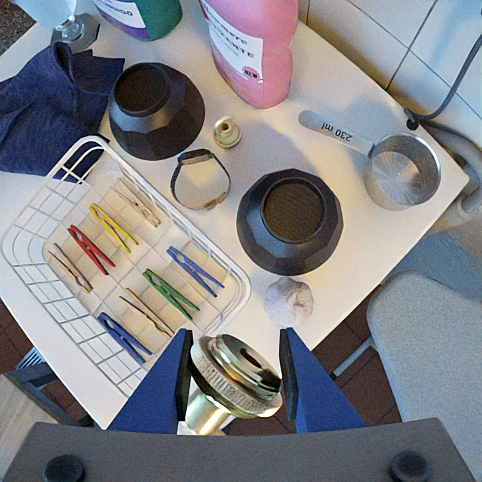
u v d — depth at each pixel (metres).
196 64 0.474
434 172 0.398
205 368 0.108
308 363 0.110
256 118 0.460
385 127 0.448
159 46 0.482
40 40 0.501
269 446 0.056
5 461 0.511
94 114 0.467
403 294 0.491
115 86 0.395
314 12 0.482
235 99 0.464
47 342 0.444
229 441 0.057
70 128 0.454
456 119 0.419
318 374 0.105
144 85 0.404
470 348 0.474
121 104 0.403
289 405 0.103
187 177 0.456
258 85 0.399
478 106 0.369
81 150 0.456
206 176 0.455
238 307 0.360
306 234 0.373
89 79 0.470
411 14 0.348
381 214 0.436
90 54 0.484
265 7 0.280
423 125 0.470
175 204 0.453
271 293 0.400
